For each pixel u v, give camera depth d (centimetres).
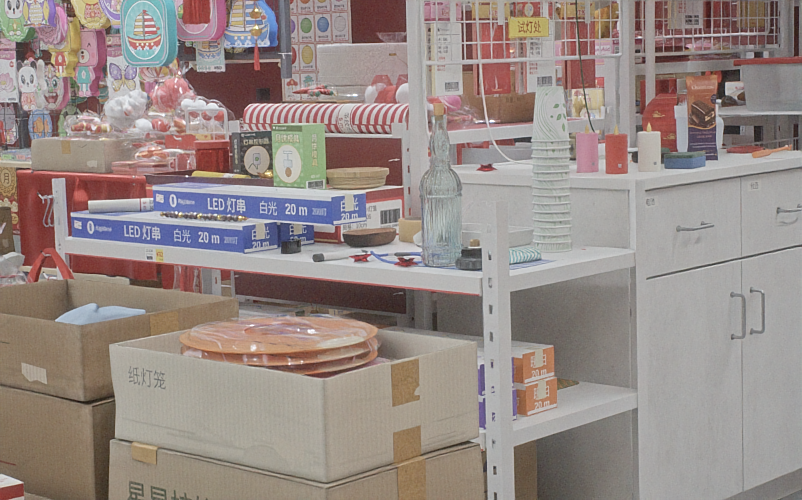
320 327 204.3
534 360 314.3
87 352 209.7
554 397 319.0
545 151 328.6
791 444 391.6
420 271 308.6
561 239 330.6
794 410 391.9
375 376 186.4
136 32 600.6
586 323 348.6
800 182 387.9
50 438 215.3
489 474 301.9
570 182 346.8
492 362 304.8
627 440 344.7
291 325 213.2
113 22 617.6
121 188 531.1
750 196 371.3
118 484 206.6
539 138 328.9
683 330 353.7
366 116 390.1
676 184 346.1
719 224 362.2
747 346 374.1
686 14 459.9
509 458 301.2
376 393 186.6
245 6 583.6
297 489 183.4
